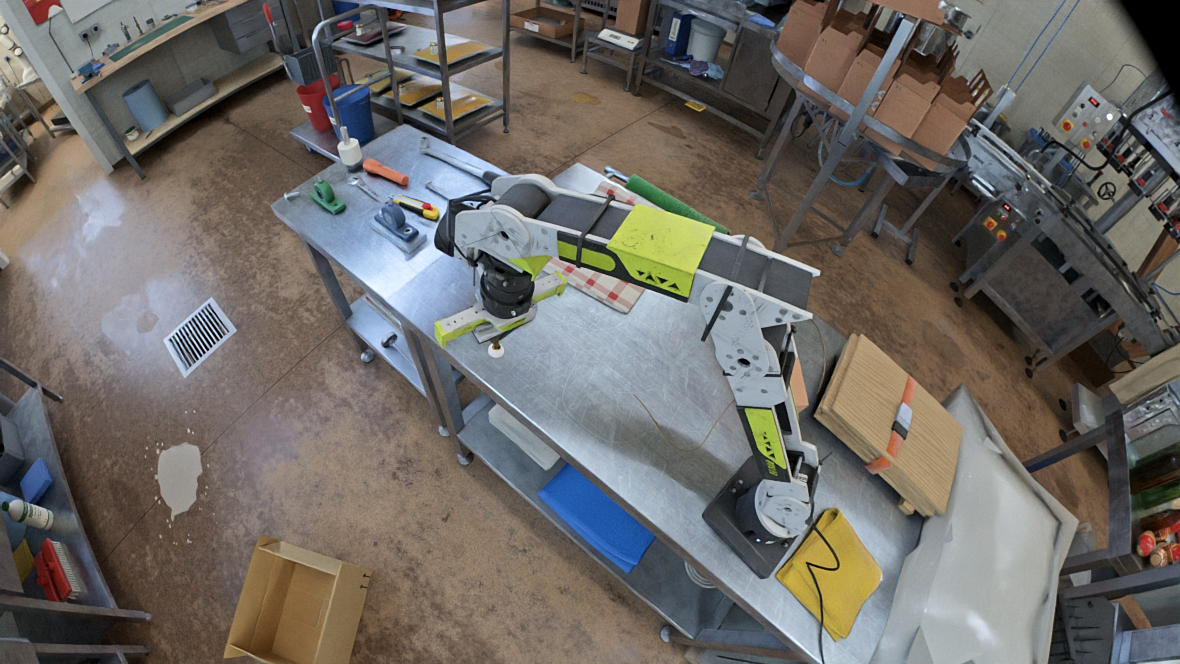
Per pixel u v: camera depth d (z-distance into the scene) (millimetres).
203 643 1272
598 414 687
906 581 759
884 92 983
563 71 2953
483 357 728
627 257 330
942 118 983
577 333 751
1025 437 1651
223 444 1602
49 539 1142
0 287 2101
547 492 1236
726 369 367
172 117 2549
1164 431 1003
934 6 745
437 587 1405
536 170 2320
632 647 1325
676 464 653
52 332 1876
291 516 1491
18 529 1159
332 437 1625
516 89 2784
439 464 1588
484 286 499
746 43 1973
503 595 1399
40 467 1282
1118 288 1081
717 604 1107
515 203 369
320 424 1647
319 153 2443
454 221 440
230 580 1378
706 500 629
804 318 279
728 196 2292
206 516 1474
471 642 1332
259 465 1570
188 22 1940
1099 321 1271
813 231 2211
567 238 351
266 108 2803
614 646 1327
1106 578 734
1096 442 771
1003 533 540
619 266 345
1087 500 1461
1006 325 2019
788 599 562
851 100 1148
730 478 643
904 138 1076
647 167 2372
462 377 1413
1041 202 1267
